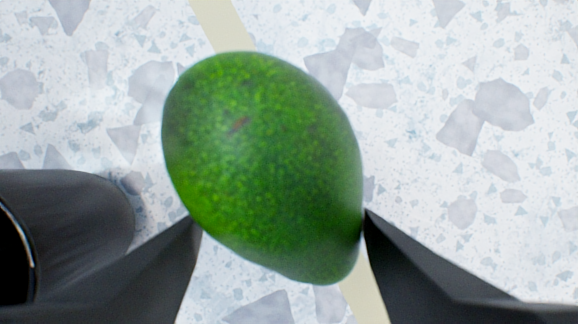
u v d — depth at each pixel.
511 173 0.225
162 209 0.219
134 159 0.217
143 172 0.217
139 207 0.218
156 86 0.215
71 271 0.135
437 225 0.225
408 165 0.223
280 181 0.081
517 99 0.223
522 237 0.228
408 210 0.224
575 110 0.225
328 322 0.226
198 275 0.222
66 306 0.062
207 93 0.080
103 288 0.074
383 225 0.109
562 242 0.229
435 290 0.077
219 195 0.082
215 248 0.221
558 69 0.223
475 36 0.220
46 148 0.215
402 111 0.221
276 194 0.082
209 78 0.081
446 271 0.082
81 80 0.213
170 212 0.219
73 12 0.211
